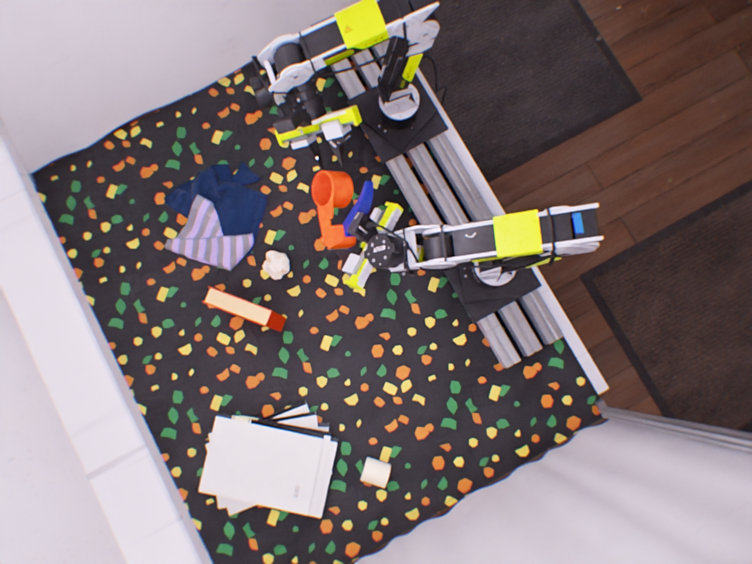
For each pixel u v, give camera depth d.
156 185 1.470
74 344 0.327
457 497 1.357
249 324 1.418
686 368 2.159
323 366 1.403
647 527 0.806
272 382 1.398
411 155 1.440
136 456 0.318
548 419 1.382
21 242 0.336
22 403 0.992
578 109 2.309
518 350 1.406
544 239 0.972
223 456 1.321
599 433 1.283
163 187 1.470
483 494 1.307
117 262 1.442
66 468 1.016
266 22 1.400
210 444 1.325
